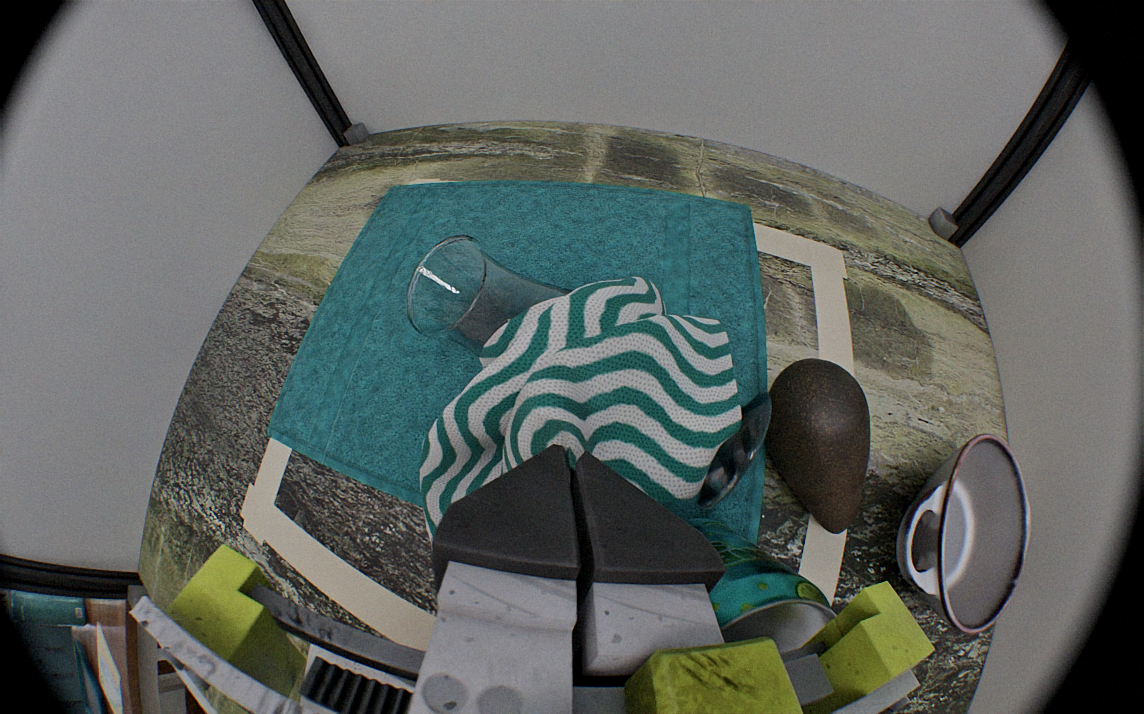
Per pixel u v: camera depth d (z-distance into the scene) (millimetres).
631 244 266
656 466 140
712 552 56
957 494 134
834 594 142
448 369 240
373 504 208
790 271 243
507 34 271
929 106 150
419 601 178
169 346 260
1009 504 89
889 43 128
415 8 244
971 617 69
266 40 234
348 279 294
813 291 233
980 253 193
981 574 88
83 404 140
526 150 348
